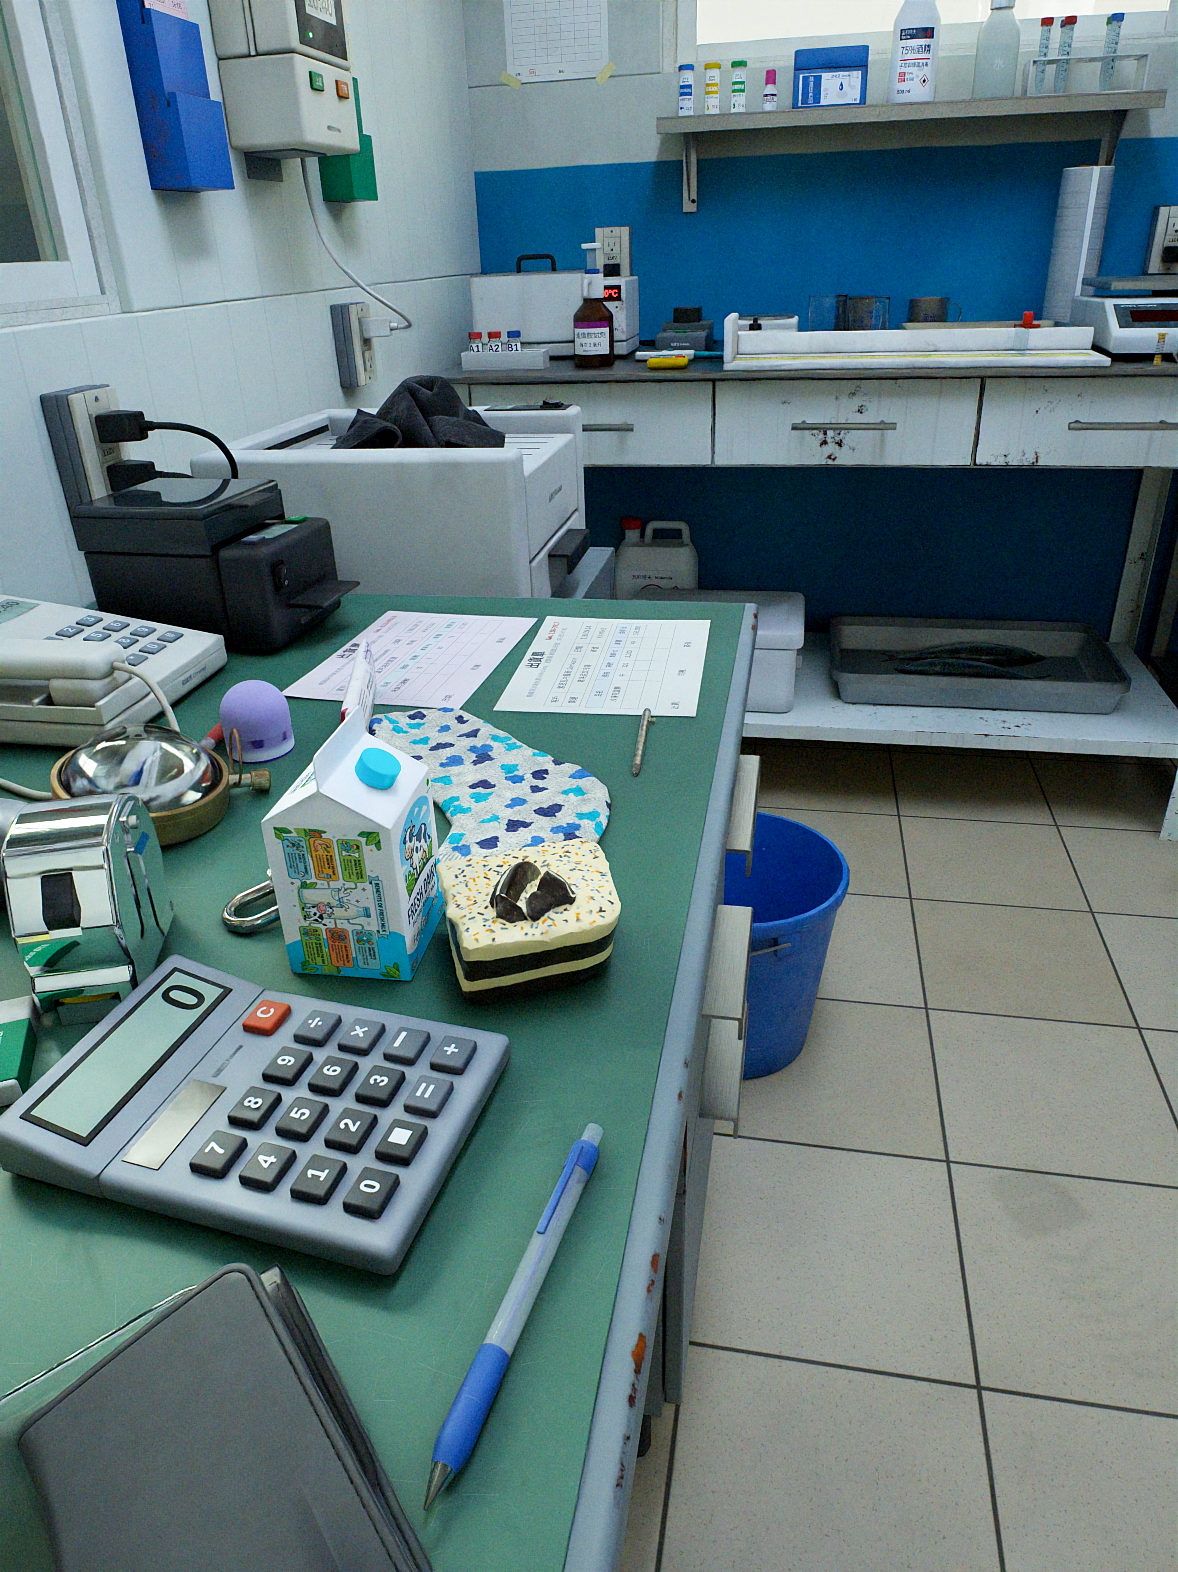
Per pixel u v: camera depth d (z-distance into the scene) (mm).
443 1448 283
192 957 505
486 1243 353
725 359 1696
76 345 1022
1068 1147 1310
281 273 1412
